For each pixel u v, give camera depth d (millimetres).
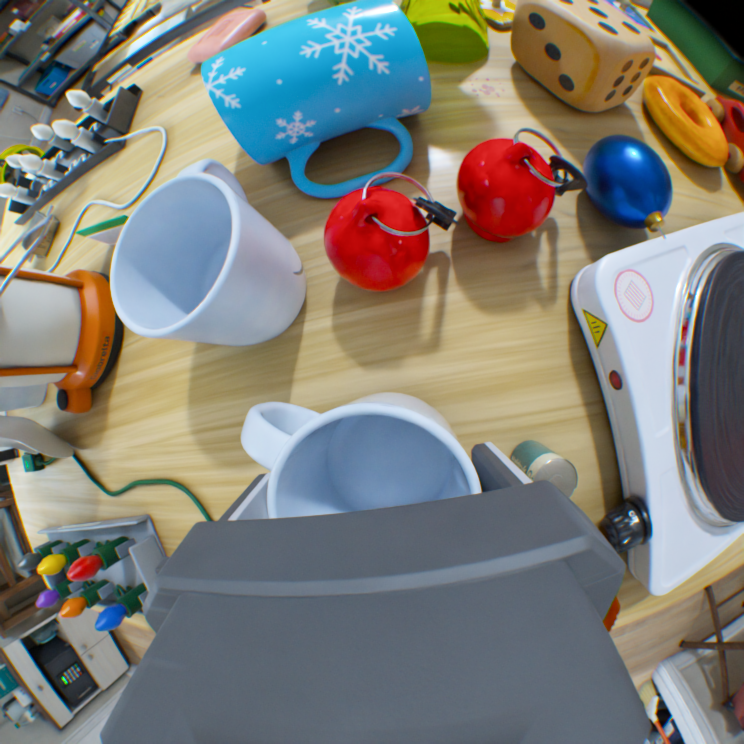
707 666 482
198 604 55
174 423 249
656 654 733
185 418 245
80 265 267
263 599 55
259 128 143
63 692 944
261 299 156
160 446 255
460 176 138
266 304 163
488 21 132
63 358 208
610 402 158
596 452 174
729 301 89
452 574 51
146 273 161
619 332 130
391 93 130
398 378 203
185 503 255
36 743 585
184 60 213
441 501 71
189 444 247
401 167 177
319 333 212
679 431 122
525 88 147
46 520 338
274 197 208
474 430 195
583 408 175
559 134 149
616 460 170
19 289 154
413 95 132
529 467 154
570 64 97
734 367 93
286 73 114
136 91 225
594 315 144
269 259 148
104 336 233
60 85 1126
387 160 186
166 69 219
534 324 178
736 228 84
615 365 140
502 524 58
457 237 183
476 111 163
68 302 199
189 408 243
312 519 75
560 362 176
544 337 177
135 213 131
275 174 206
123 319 137
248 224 125
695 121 80
